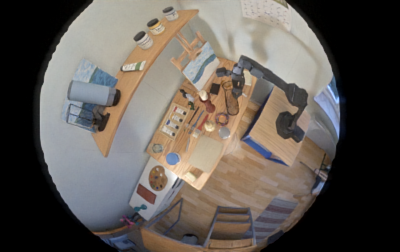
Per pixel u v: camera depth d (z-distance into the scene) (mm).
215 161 801
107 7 215
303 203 651
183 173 868
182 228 1342
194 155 858
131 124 772
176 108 992
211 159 812
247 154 1385
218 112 892
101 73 399
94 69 363
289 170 1088
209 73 862
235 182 1342
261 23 410
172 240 534
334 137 341
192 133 920
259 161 1305
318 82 378
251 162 1340
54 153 230
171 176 1013
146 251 1220
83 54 289
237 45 740
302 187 857
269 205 1038
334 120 311
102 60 403
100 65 407
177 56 852
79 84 281
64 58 189
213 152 820
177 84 1031
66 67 229
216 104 910
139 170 1079
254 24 453
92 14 170
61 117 277
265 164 1263
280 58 564
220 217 1048
